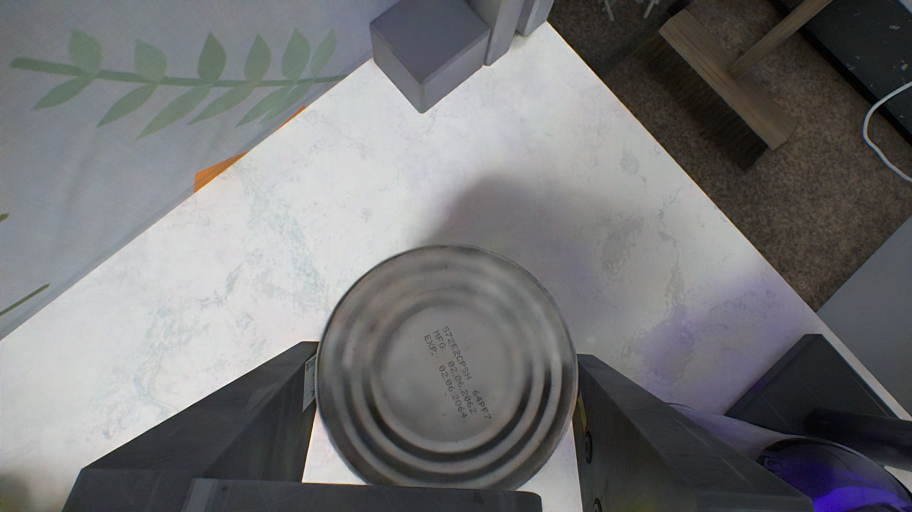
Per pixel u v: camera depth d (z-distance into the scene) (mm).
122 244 276
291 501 91
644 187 301
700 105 1122
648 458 121
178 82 209
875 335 859
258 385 144
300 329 279
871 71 1151
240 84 238
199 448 107
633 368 287
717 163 1139
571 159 300
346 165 292
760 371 291
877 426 236
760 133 1049
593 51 1156
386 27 266
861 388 281
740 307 295
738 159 1099
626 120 306
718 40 1179
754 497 100
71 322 272
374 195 291
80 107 186
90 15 161
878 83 1157
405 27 267
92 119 194
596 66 1154
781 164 1148
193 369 273
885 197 1153
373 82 299
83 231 244
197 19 191
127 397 269
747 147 1082
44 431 264
